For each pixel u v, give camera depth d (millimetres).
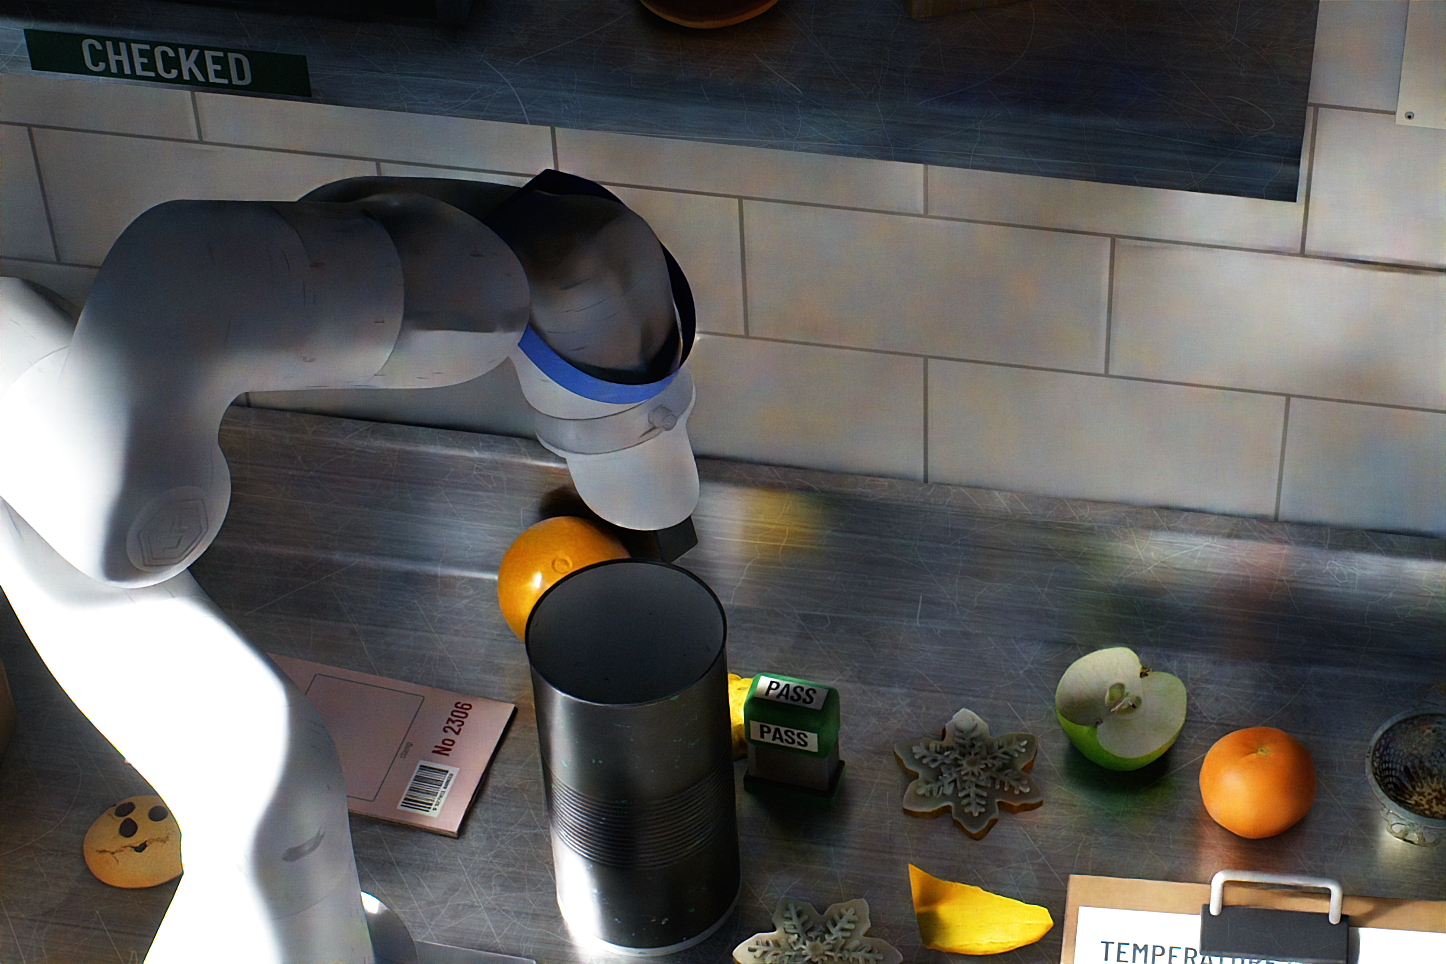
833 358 1874
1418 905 1828
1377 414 1850
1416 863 1854
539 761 1890
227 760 1506
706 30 1351
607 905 1769
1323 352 1825
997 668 1952
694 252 1834
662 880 1753
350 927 1609
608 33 1348
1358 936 1809
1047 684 1944
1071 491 1919
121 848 1814
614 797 1706
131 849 1814
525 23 1351
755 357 1881
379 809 1854
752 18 1357
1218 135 1312
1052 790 1886
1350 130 1722
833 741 1845
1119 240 1790
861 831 1861
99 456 1350
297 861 1546
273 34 1342
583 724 1673
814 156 1778
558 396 1539
